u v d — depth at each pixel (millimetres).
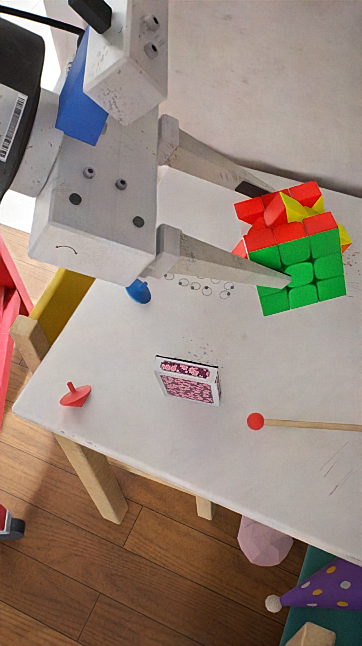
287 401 685
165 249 316
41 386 712
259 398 689
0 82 260
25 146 286
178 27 797
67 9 837
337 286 385
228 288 776
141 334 745
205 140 937
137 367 719
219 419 677
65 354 735
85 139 300
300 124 837
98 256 301
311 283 382
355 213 835
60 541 1101
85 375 717
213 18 765
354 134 813
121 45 226
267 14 730
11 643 1014
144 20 242
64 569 1074
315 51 742
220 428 671
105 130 299
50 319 787
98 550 1089
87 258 302
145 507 1127
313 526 608
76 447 787
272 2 716
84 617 1029
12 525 1059
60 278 785
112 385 708
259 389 695
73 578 1065
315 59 750
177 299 771
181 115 917
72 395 682
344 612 761
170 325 750
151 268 314
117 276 317
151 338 741
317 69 760
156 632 1011
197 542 1087
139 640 1006
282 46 755
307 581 757
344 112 793
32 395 706
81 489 1152
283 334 734
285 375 703
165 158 370
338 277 380
